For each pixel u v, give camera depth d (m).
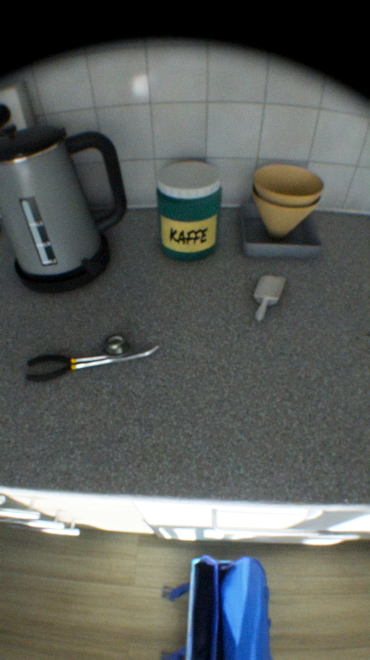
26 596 1.099
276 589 1.073
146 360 0.464
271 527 0.725
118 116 0.512
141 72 0.445
